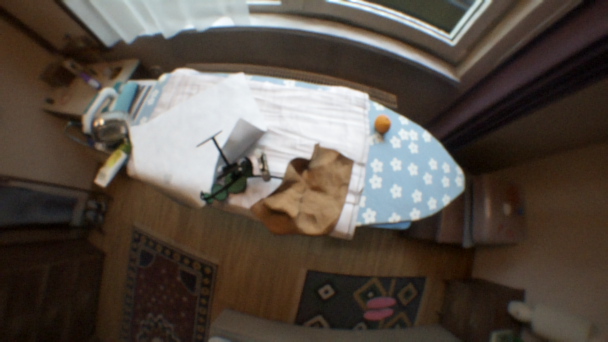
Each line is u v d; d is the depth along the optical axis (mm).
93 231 1106
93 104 354
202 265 1134
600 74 169
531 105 346
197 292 1068
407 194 444
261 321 966
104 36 406
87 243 1023
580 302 353
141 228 1167
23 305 421
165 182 423
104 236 1108
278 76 742
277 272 1163
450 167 471
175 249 1152
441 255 1203
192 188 418
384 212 430
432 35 455
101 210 1087
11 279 392
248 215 425
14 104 497
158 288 1039
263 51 701
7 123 482
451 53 485
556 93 268
